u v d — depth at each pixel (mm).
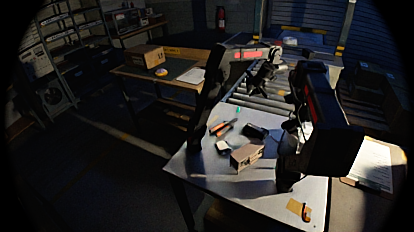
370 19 2240
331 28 2623
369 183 603
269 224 1139
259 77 764
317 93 364
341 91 2539
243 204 607
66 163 1921
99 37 2928
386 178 610
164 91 3071
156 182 1693
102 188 1659
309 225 531
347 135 308
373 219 505
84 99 3066
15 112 2338
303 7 2645
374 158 693
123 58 3988
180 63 1702
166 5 3821
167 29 4029
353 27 2448
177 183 798
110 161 1923
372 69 2194
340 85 2678
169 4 3774
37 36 1965
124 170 1820
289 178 589
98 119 2555
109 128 2375
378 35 2309
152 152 1995
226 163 746
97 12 2747
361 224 503
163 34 4337
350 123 2134
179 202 927
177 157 787
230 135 875
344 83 2724
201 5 3477
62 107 2602
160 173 1771
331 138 312
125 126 2387
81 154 2023
